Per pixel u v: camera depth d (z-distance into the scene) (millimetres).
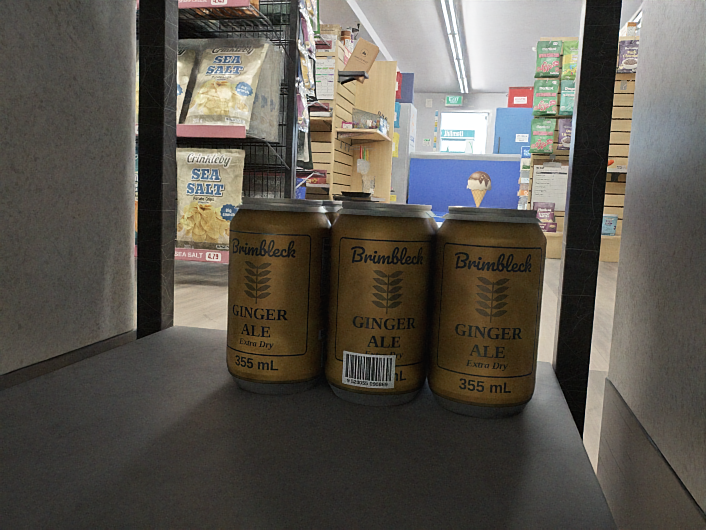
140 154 529
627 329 429
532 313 347
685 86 336
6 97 408
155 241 534
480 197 6526
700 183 301
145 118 525
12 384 431
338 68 4061
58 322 473
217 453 287
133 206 562
